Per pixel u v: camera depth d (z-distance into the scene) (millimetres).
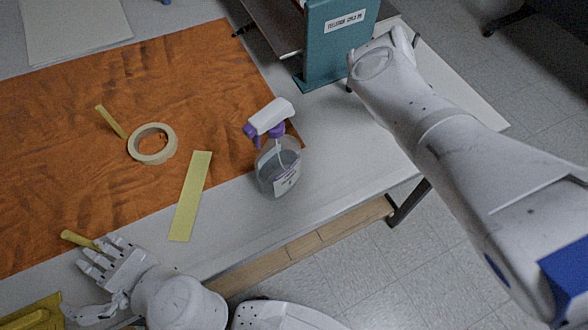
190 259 625
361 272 1478
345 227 1410
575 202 211
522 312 1403
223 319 446
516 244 211
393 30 469
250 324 1030
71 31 936
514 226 220
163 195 691
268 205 683
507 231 219
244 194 695
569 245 201
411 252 1527
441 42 2265
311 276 1468
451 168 285
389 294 1433
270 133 504
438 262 1505
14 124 780
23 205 677
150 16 990
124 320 574
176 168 724
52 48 900
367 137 773
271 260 1336
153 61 892
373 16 760
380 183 711
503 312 1402
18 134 766
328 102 826
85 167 724
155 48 918
